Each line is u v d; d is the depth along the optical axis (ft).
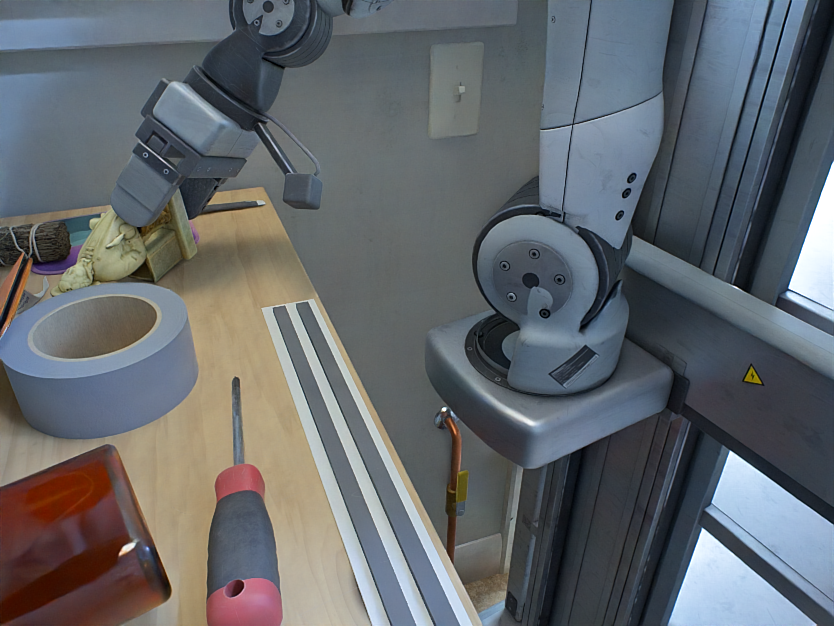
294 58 1.704
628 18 1.358
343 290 3.018
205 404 1.471
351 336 3.163
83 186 2.402
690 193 1.982
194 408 1.459
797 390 1.614
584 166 1.498
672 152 1.992
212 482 1.277
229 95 1.694
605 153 1.475
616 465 2.612
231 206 2.358
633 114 1.450
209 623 0.951
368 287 3.058
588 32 1.384
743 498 2.321
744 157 1.681
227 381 1.541
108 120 2.323
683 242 2.051
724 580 3.028
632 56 1.399
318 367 1.584
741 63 1.731
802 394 1.605
